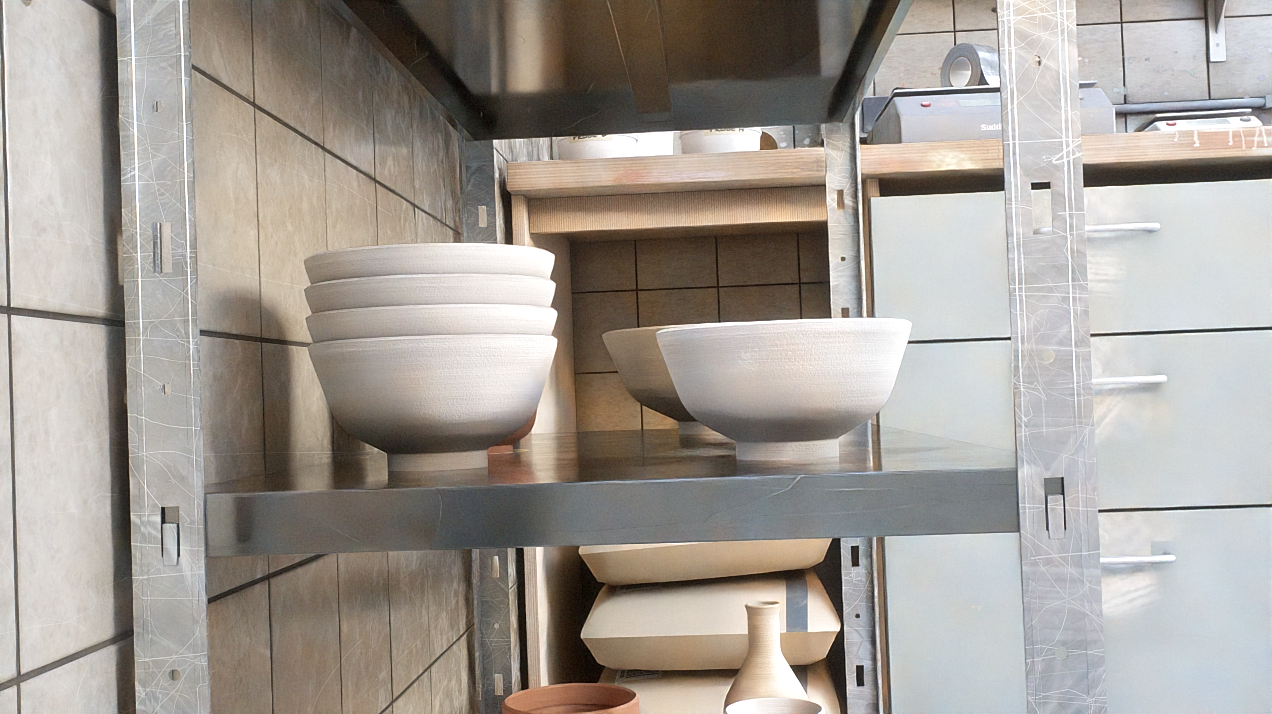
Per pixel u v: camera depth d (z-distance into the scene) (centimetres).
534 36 119.1
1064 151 60.0
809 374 70.8
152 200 62.6
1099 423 179.2
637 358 123.7
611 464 75.8
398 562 118.0
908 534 60.4
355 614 103.6
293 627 88.5
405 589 120.3
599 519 61.3
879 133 204.9
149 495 62.3
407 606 120.8
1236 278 178.5
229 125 80.1
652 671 192.6
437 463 76.6
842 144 149.9
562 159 189.7
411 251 72.4
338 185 103.5
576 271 247.3
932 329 180.8
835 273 149.6
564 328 231.8
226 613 76.7
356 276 73.5
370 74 114.8
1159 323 179.0
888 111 195.2
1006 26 60.2
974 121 184.9
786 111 149.9
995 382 180.2
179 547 62.3
